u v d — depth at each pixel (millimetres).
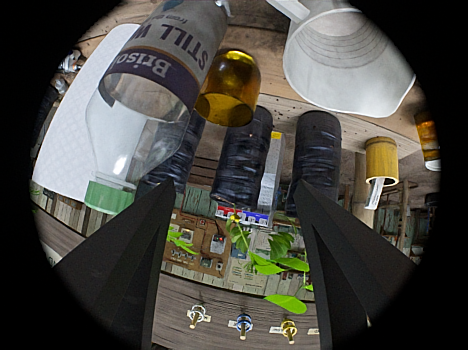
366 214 382
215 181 310
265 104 323
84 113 148
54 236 362
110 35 171
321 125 285
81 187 147
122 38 170
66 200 3089
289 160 2236
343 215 54
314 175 268
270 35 181
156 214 58
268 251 2982
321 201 61
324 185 260
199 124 330
